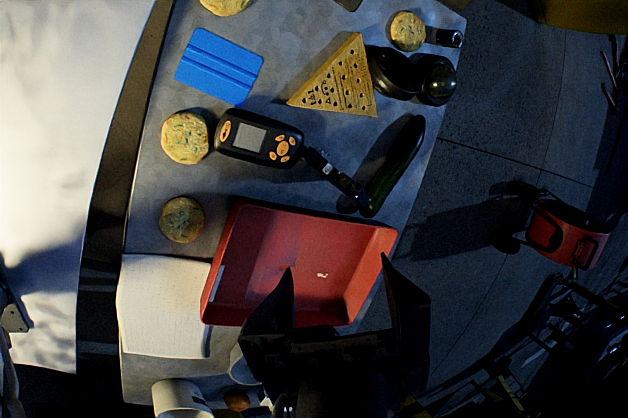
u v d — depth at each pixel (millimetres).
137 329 531
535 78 1721
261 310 231
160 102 470
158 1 991
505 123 1673
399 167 591
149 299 526
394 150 607
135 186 483
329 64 523
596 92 2318
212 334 591
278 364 188
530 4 1588
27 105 374
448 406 3001
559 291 3435
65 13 368
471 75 1492
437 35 597
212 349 601
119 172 1069
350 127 582
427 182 1538
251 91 511
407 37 566
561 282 2978
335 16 527
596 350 2446
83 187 425
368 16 546
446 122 1495
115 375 1234
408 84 519
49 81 380
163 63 459
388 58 535
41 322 433
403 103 609
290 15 503
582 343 2540
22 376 1064
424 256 1670
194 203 510
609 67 2356
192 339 574
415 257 1644
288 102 526
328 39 532
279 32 504
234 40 485
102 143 423
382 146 614
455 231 1717
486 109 1583
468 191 1673
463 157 1593
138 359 552
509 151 1747
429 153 660
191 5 453
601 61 2271
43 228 413
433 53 609
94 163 424
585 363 2491
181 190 509
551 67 1792
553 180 2134
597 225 1548
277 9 494
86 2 375
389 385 183
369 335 182
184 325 560
